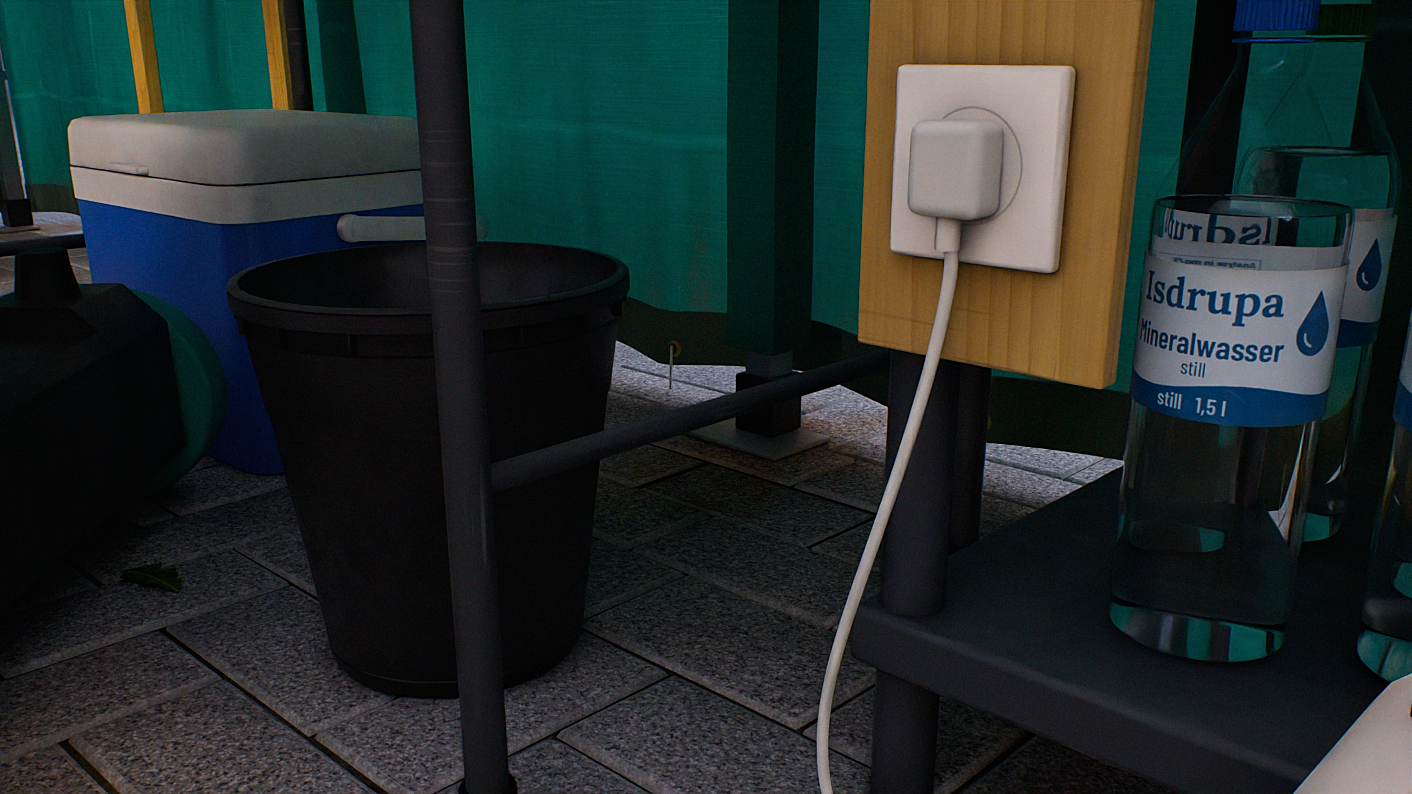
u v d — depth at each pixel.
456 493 0.608
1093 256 0.510
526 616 0.808
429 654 0.794
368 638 0.800
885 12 0.553
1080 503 0.814
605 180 1.531
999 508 1.141
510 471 0.629
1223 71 0.794
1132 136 0.492
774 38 1.190
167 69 2.373
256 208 1.153
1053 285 0.525
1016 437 1.200
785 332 1.292
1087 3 0.487
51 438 0.880
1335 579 0.696
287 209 1.176
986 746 0.756
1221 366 0.555
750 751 0.751
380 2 1.816
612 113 1.494
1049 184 0.506
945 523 0.644
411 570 0.767
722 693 0.827
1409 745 0.324
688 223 1.454
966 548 0.743
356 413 0.722
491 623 0.634
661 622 0.921
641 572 1.009
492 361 0.717
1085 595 0.678
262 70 2.052
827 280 1.370
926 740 0.682
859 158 1.288
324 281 0.888
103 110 2.579
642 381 1.579
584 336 0.760
